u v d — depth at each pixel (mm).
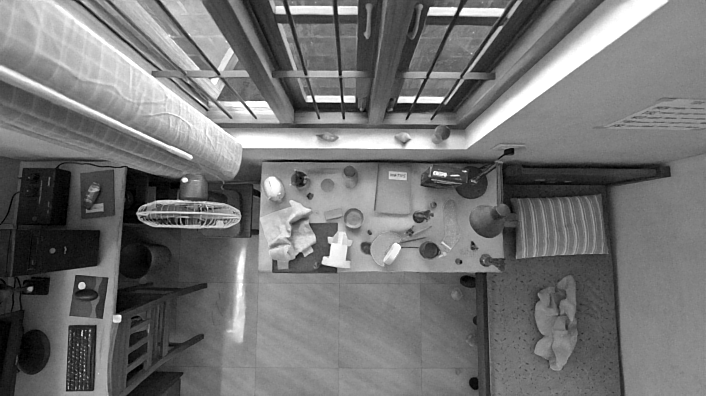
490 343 1777
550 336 1677
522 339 1738
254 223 2238
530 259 1789
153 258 1975
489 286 1804
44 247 1195
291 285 2193
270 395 2114
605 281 1778
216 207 1703
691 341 1406
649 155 1403
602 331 1744
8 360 1292
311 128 1336
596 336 1745
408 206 1480
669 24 518
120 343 1348
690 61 629
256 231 1894
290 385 2121
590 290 1769
